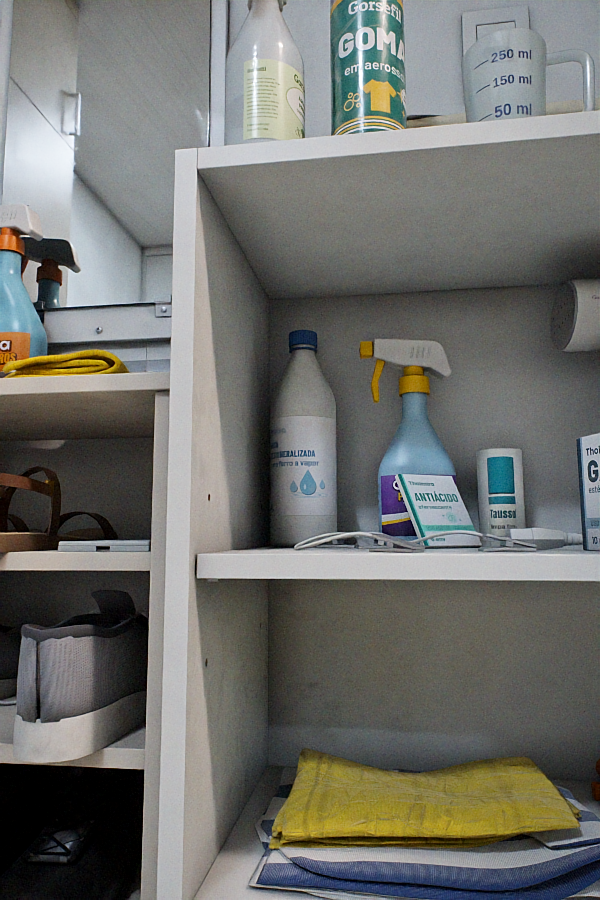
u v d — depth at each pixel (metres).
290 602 0.747
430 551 0.514
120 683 0.533
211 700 0.512
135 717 0.555
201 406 0.503
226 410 0.577
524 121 0.472
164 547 0.510
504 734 0.696
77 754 0.480
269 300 0.800
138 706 0.560
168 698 0.454
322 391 0.688
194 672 0.471
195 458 0.485
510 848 0.495
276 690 0.737
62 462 0.811
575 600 0.704
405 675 0.719
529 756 0.690
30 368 0.572
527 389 0.741
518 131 0.472
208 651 0.506
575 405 0.731
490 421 0.742
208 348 0.526
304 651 0.738
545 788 0.545
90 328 0.817
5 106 0.879
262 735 0.695
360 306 0.782
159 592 0.506
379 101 0.532
